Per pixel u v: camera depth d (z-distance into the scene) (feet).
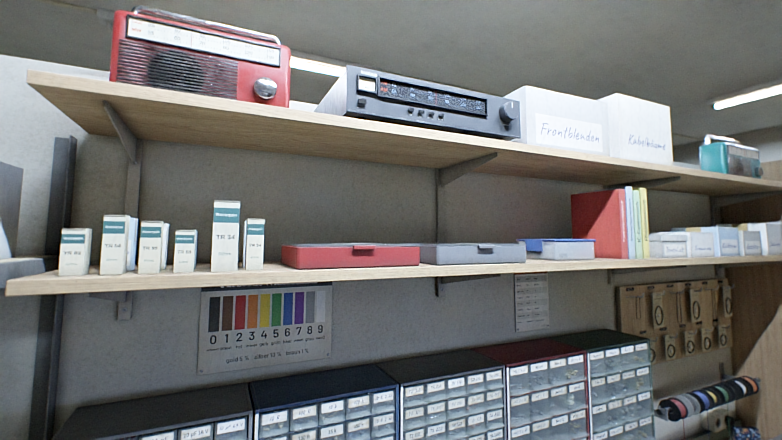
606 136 3.333
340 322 3.036
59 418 2.250
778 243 4.661
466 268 2.495
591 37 5.615
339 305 3.044
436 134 2.479
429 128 2.574
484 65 6.546
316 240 3.006
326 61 6.245
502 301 3.766
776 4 4.802
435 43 5.815
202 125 2.190
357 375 2.842
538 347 3.600
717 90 7.583
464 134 2.718
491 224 3.785
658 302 4.625
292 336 2.856
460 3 4.820
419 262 2.424
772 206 5.182
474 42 5.779
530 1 4.771
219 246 1.951
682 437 4.850
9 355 2.178
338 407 2.486
